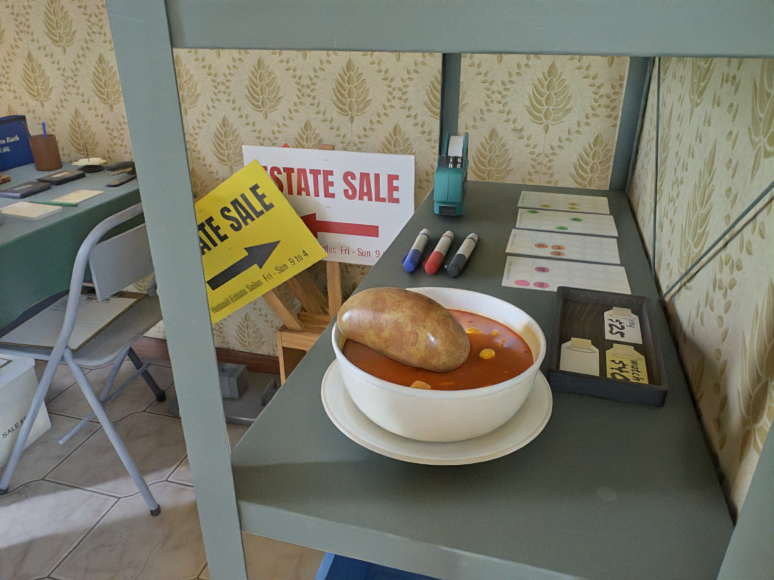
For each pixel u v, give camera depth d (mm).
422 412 408
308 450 453
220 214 1561
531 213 986
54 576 1364
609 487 418
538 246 845
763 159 434
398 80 1567
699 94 653
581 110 1475
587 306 664
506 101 1515
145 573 1371
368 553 392
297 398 514
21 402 1731
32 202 1513
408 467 436
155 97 293
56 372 2138
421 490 415
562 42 236
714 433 469
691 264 600
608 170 1516
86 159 1847
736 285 459
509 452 418
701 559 363
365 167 1459
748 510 298
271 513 402
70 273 1422
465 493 412
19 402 1724
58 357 1350
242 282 1645
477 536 378
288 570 1379
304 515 395
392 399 411
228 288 1665
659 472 431
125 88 296
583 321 632
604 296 664
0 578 1359
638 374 539
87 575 1366
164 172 310
